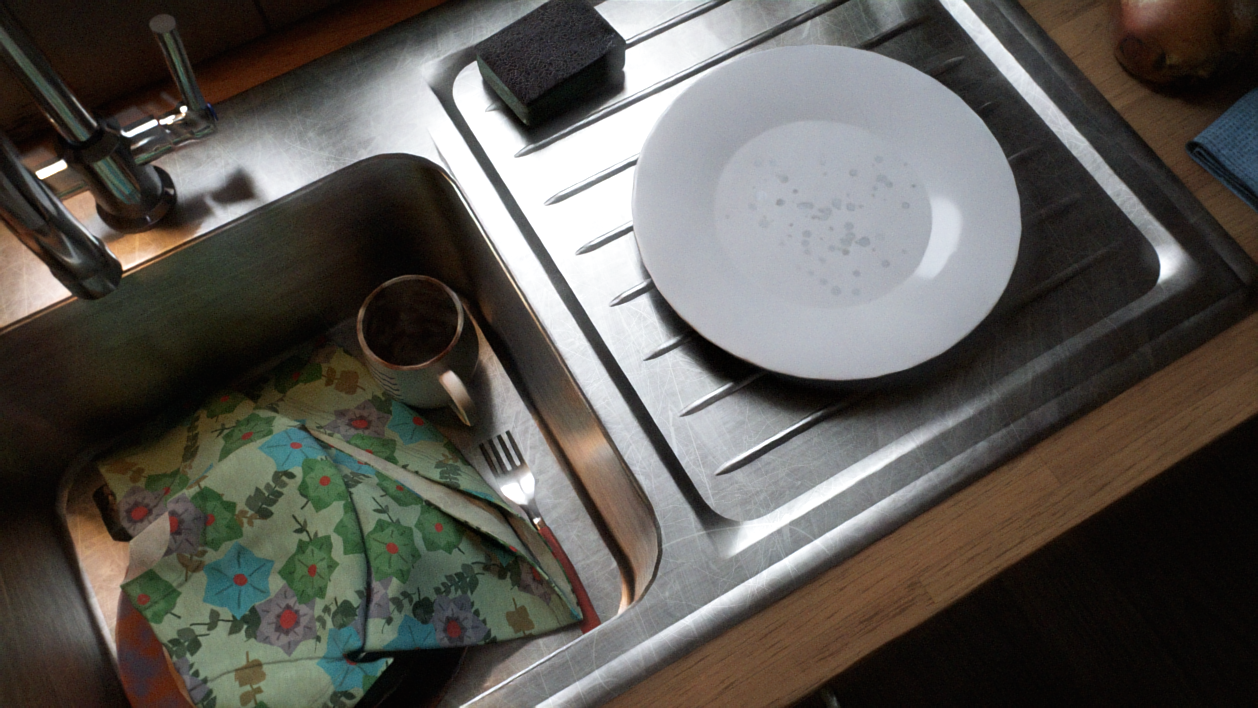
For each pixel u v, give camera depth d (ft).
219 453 2.666
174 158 2.515
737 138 2.519
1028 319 2.381
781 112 2.544
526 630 2.635
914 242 2.421
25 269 2.403
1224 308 2.363
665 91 2.614
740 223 2.439
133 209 2.390
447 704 2.589
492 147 2.552
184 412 2.831
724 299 2.340
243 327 2.765
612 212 2.485
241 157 2.517
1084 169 2.530
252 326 2.781
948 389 2.317
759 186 2.477
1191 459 5.365
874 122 2.535
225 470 2.492
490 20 2.670
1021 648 5.013
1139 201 2.473
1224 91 2.600
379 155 2.523
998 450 2.237
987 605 5.089
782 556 2.157
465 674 2.616
